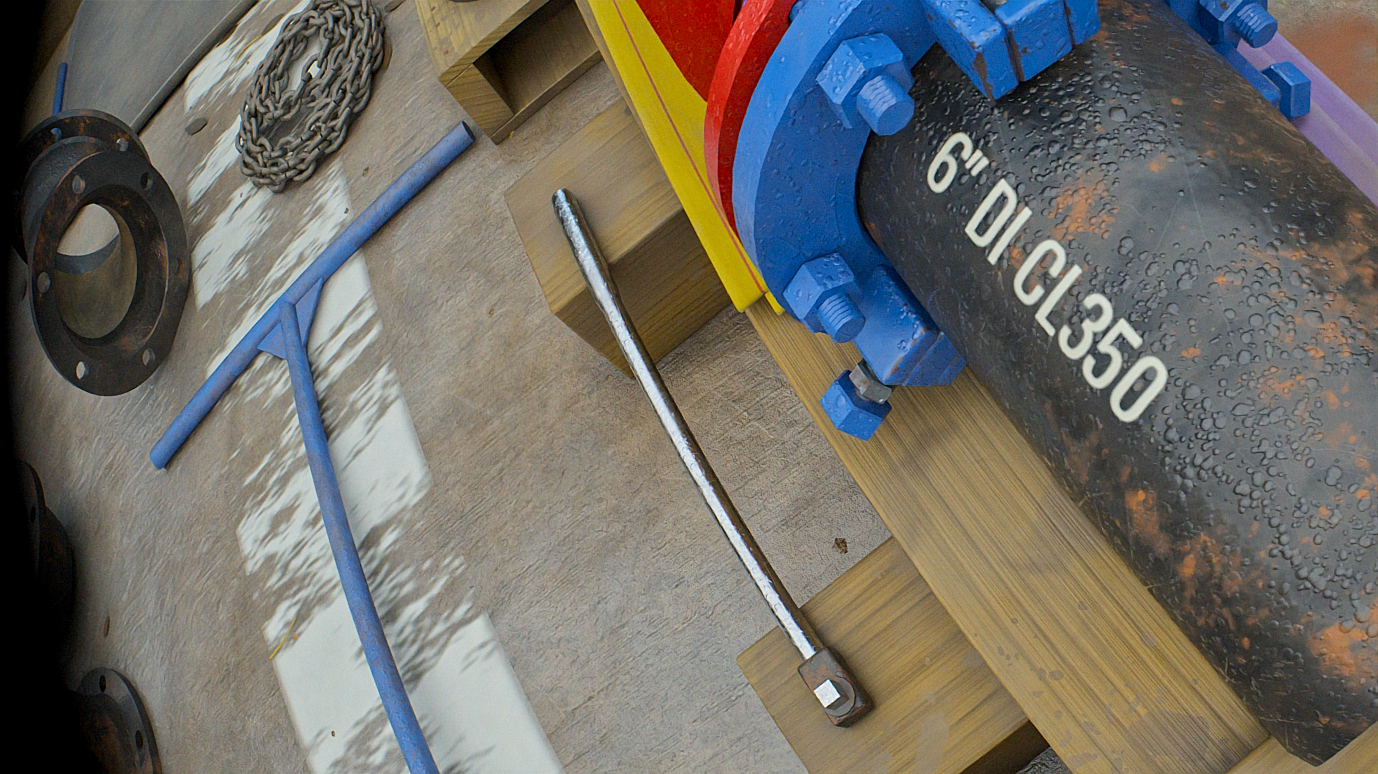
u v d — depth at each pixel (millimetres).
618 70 663
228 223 914
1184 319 392
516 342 852
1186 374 388
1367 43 965
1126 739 518
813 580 774
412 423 819
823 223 469
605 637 750
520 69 959
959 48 402
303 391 798
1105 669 533
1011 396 441
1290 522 371
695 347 850
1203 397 385
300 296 853
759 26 409
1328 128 634
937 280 450
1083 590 549
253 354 833
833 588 635
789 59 400
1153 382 393
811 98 408
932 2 395
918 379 532
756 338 854
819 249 480
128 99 1001
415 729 670
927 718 604
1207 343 389
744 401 832
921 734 600
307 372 816
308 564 756
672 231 753
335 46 1016
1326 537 366
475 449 810
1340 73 950
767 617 762
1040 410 427
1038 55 414
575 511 791
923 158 439
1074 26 416
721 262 603
